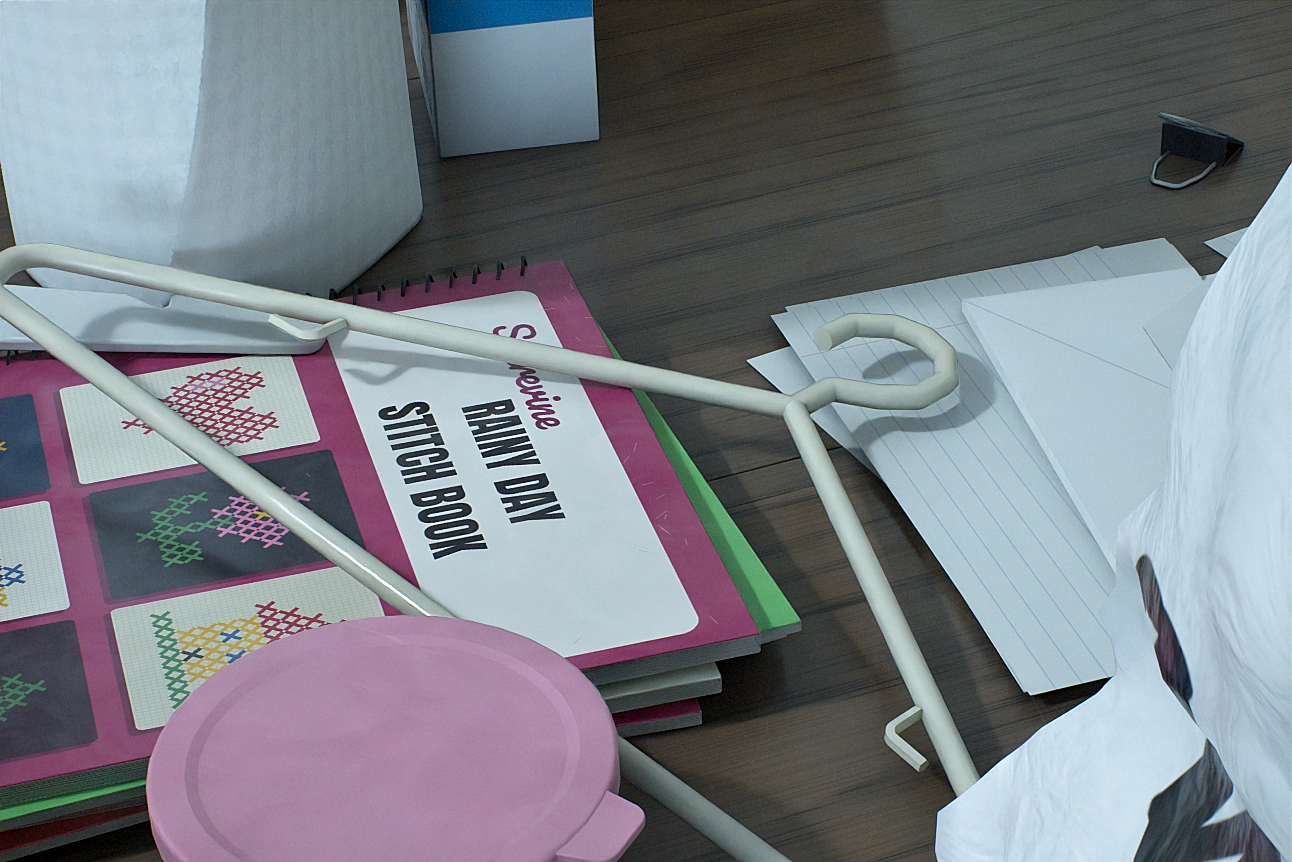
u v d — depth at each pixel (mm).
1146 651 390
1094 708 408
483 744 723
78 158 984
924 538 880
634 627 813
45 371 938
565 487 872
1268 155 1079
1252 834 353
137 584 840
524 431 898
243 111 918
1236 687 321
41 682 803
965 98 1126
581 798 703
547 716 731
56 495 879
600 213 1063
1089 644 835
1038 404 929
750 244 1040
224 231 946
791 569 877
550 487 872
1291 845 320
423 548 849
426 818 701
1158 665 389
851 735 812
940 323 981
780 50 1167
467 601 827
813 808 787
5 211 1081
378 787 711
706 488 881
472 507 865
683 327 995
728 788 796
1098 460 902
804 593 867
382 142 1013
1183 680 344
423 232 1056
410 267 1036
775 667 839
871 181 1075
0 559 853
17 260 920
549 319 952
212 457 849
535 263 1035
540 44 1084
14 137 1002
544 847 689
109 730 785
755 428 942
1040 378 941
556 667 745
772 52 1165
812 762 803
